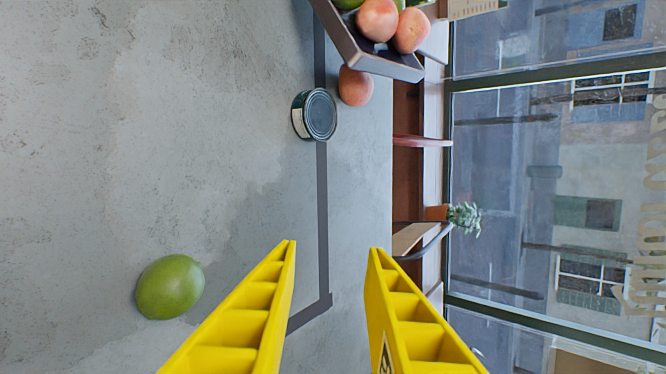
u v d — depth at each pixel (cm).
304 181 54.0
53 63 27.6
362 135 67.3
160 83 34.6
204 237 40.1
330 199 60.1
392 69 46.7
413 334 7.2
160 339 36.6
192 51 37.2
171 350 37.7
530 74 146.0
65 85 28.3
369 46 48.6
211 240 40.9
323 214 58.7
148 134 34.0
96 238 31.0
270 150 47.6
